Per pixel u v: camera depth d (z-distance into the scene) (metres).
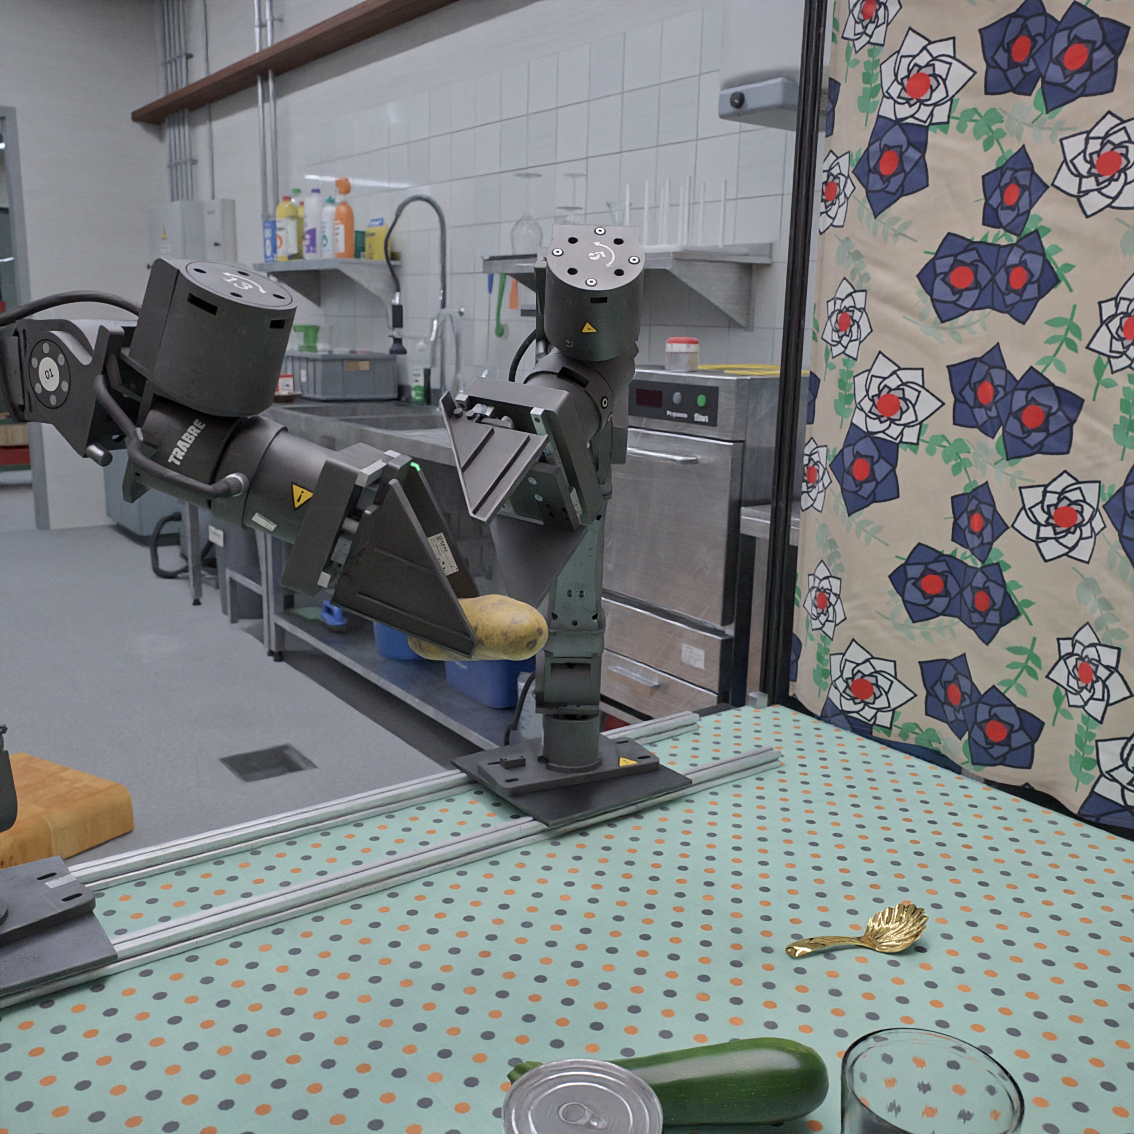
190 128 5.665
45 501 6.085
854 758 1.304
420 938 0.906
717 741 1.347
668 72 2.783
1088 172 1.091
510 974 0.859
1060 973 0.878
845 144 1.323
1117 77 1.063
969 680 1.267
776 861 1.050
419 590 0.579
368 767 3.019
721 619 1.979
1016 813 1.167
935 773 1.266
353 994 0.829
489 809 1.146
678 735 1.363
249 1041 0.773
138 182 6.050
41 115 5.715
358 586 0.578
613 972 0.865
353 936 0.907
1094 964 0.892
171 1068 0.744
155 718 3.343
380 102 4.019
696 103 2.715
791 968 0.876
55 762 3.003
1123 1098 0.737
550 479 0.682
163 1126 0.691
